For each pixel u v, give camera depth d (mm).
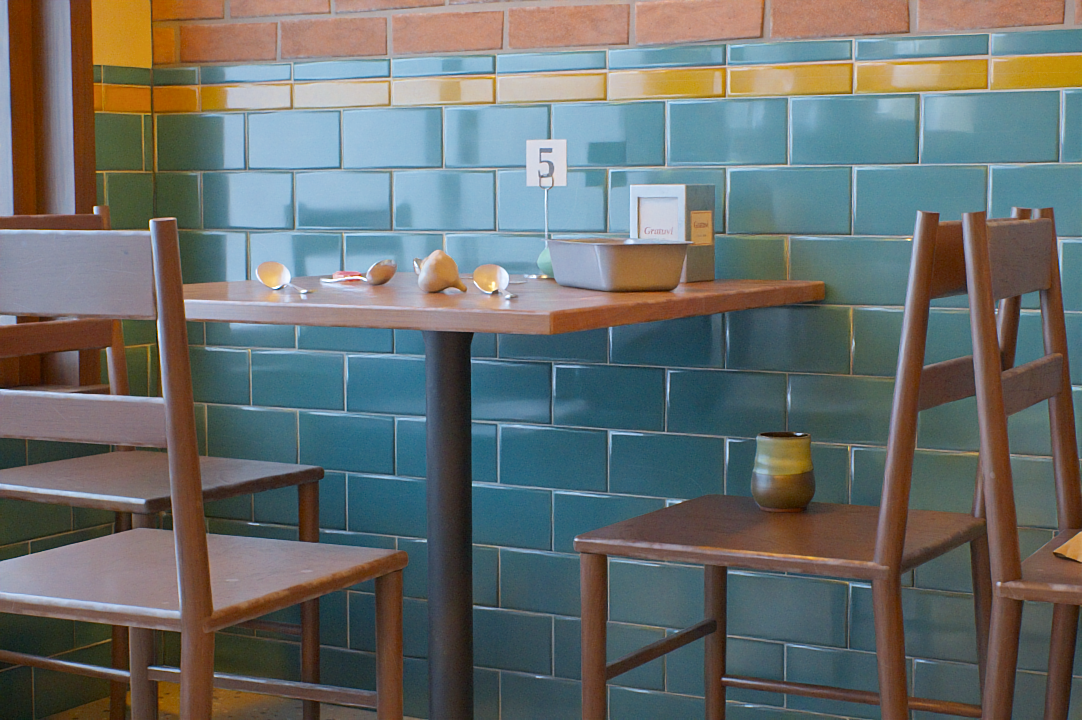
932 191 2919
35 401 2128
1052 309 2561
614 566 3231
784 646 3096
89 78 3490
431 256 2737
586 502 3248
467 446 2869
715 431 3123
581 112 3197
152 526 2865
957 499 2937
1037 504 2878
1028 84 2838
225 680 2545
